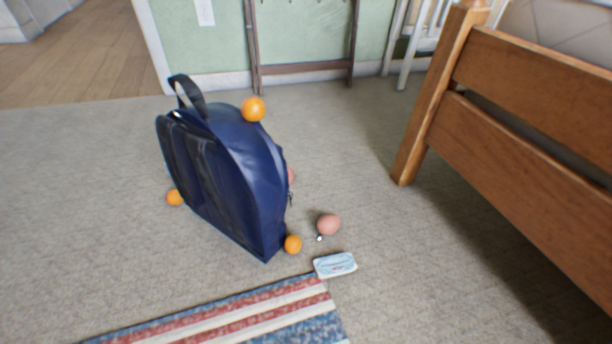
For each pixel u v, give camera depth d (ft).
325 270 2.169
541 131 1.573
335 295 2.093
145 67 5.123
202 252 2.312
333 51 4.767
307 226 2.565
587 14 1.411
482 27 1.816
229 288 2.095
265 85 4.764
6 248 2.253
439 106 2.289
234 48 4.227
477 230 2.622
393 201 2.855
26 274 2.099
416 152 2.673
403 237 2.522
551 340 1.923
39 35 6.198
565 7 1.495
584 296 2.176
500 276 2.274
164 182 2.906
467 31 1.898
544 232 1.658
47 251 2.251
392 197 2.897
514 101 1.687
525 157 1.686
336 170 3.180
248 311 1.961
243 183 1.646
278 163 1.778
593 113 1.332
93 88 4.409
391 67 5.324
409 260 2.347
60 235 2.369
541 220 1.662
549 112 1.514
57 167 3.001
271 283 2.123
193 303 2.000
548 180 1.583
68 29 6.612
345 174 3.136
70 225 2.450
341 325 1.920
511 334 1.941
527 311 2.068
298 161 3.270
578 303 2.131
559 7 1.519
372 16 4.558
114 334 1.812
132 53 5.623
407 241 2.491
